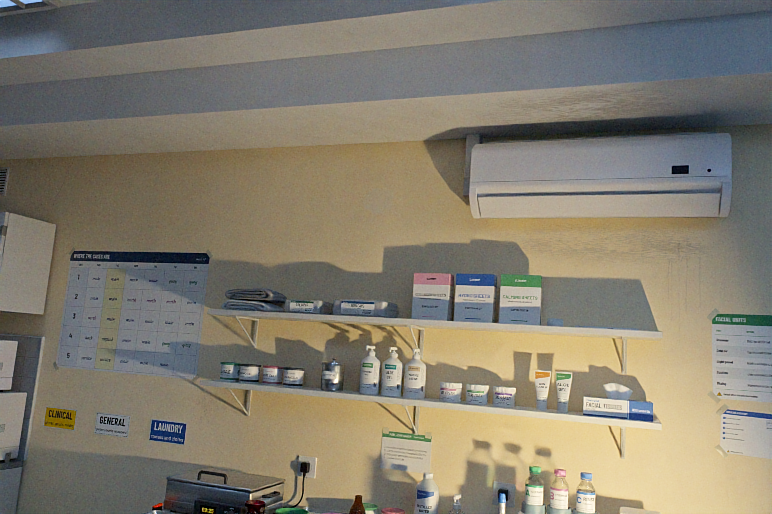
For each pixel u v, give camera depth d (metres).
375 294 2.837
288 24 2.359
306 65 2.592
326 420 2.821
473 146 2.735
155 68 2.814
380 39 2.410
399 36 2.378
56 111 3.003
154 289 3.228
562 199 2.452
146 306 3.228
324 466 2.791
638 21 2.165
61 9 2.754
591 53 2.218
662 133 2.545
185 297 3.160
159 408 3.111
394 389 2.611
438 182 2.821
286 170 3.085
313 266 2.958
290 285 2.982
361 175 2.949
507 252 2.673
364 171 2.948
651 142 2.359
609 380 2.468
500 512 2.154
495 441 2.572
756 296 2.349
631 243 2.519
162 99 2.808
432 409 2.675
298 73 2.598
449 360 2.683
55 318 3.409
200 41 2.531
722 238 2.416
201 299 3.128
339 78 2.532
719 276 2.399
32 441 3.332
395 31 2.343
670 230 2.479
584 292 2.548
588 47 2.225
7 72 2.978
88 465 3.195
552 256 2.610
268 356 2.962
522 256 2.650
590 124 2.548
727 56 2.072
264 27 2.392
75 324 3.358
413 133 2.791
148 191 3.337
